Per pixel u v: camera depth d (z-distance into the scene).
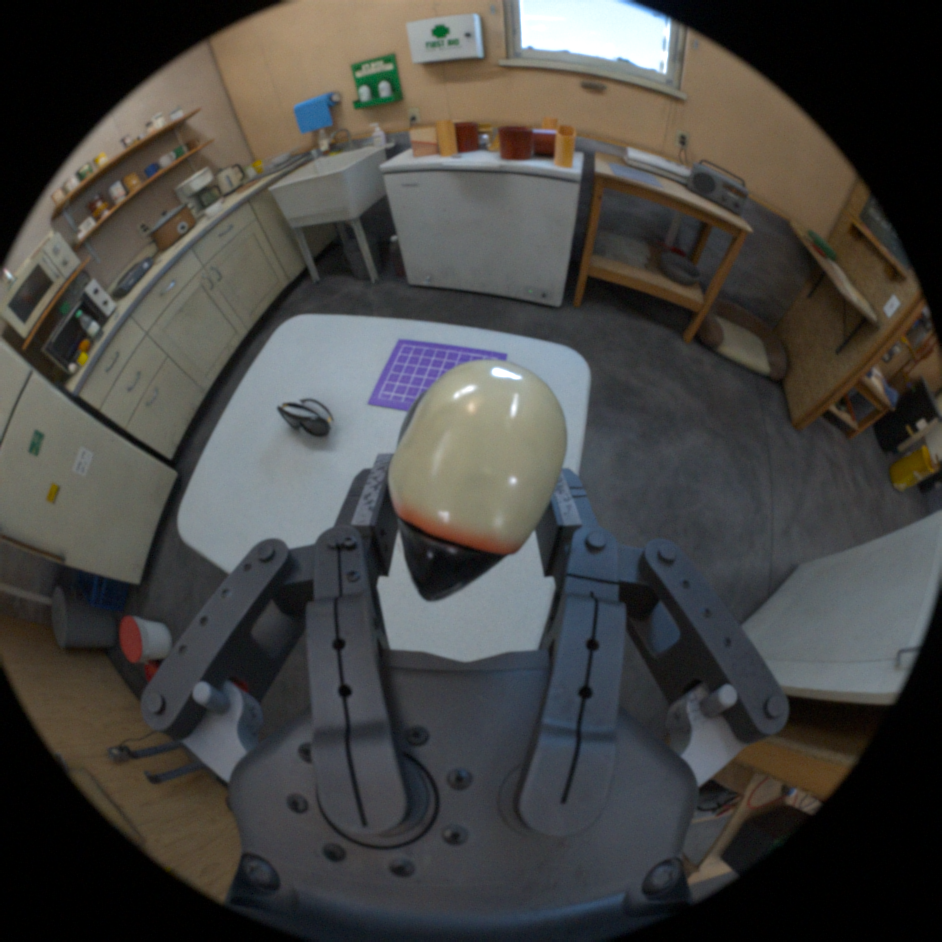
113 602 1.102
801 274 0.988
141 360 1.056
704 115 0.573
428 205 1.277
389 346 0.682
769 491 1.165
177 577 1.254
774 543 1.064
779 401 1.355
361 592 0.063
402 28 0.524
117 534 1.002
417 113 1.125
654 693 0.921
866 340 0.572
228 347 1.628
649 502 1.230
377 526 0.084
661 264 1.366
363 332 0.710
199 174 0.941
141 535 1.165
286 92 0.896
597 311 1.672
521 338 0.660
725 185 0.720
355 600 0.057
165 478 1.301
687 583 0.060
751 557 1.064
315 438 0.607
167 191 0.969
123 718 0.698
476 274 1.631
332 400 0.639
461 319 1.703
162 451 1.341
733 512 1.159
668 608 0.060
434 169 1.084
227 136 1.073
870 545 0.507
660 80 0.528
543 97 0.884
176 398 1.359
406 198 1.257
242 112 0.973
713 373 1.458
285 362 0.703
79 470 0.752
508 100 0.956
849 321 0.678
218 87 0.648
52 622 0.696
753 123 0.424
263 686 0.060
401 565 0.502
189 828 0.369
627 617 0.075
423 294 1.824
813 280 0.917
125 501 1.047
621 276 1.388
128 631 0.905
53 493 0.609
